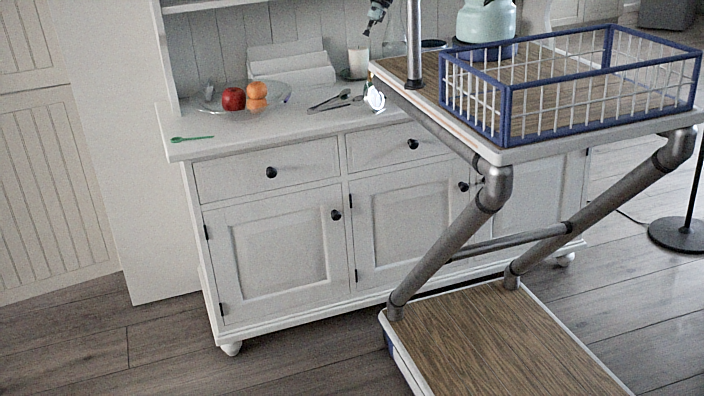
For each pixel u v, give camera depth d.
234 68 2.211
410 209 2.158
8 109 2.046
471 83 1.436
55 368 2.221
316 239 2.094
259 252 2.044
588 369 1.851
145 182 2.304
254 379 2.111
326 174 1.998
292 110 2.023
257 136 1.854
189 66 2.160
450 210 2.217
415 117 1.519
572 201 2.374
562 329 2.008
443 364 1.908
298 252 2.090
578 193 2.367
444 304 2.156
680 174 3.157
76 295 2.596
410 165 2.082
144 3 2.049
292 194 1.991
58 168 2.187
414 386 1.902
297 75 2.156
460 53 1.706
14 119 2.065
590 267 2.531
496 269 2.376
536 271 2.531
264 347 2.245
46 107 2.094
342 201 2.068
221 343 2.126
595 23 5.618
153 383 2.125
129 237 2.375
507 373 1.858
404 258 2.248
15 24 1.973
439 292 2.454
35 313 2.508
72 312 2.497
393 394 2.012
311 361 2.167
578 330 2.215
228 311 2.101
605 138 1.246
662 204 2.917
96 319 2.448
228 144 1.822
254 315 2.141
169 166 2.307
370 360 2.153
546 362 1.887
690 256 2.551
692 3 5.329
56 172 2.190
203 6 1.868
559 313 2.300
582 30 1.458
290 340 2.268
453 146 1.351
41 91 2.069
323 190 2.019
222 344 2.129
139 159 2.261
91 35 2.040
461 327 2.048
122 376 2.164
